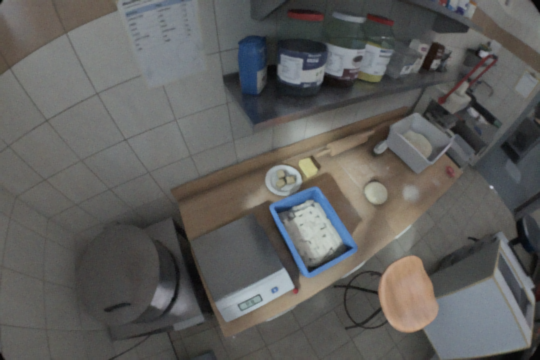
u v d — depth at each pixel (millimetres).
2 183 392
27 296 361
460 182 2086
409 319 764
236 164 997
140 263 651
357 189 1018
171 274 758
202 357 1077
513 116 1424
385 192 958
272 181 1038
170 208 1042
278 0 356
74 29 294
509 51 1150
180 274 828
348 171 1087
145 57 457
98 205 758
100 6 293
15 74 256
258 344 1231
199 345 1205
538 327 524
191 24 449
